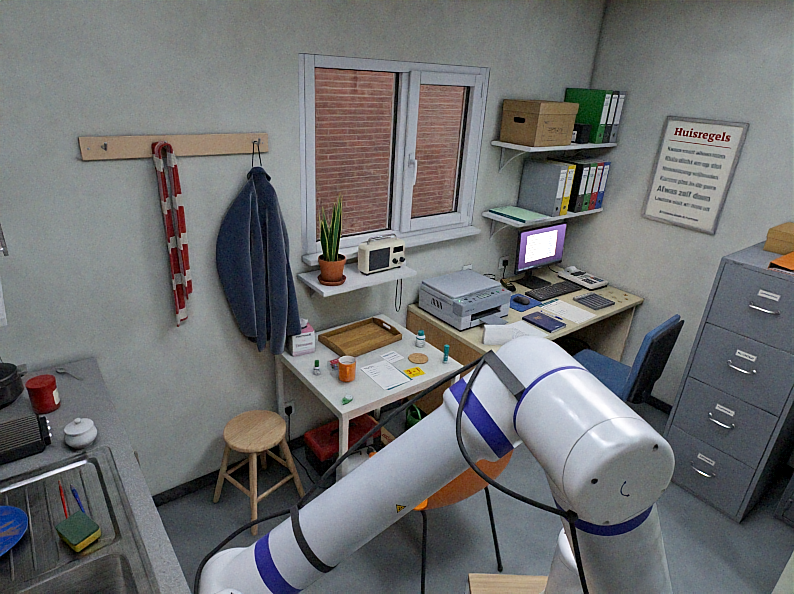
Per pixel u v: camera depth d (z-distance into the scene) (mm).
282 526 770
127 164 1918
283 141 2262
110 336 2101
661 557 705
